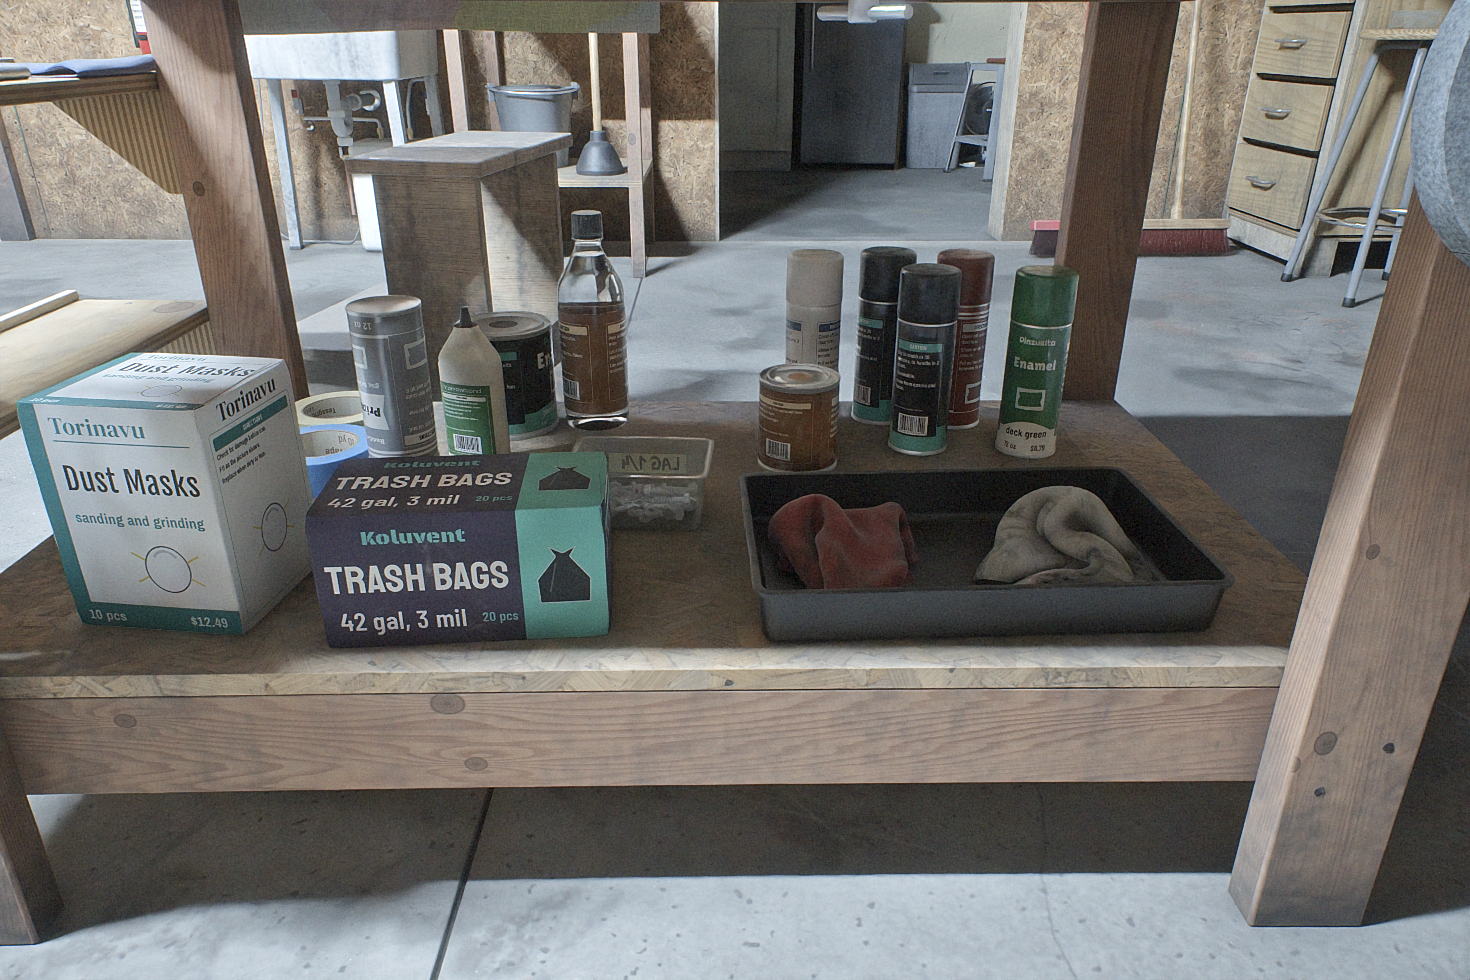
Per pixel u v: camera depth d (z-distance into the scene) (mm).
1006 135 3334
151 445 732
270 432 811
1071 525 903
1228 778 802
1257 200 3117
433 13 1180
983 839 900
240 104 1144
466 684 754
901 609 771
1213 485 1600
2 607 831
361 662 759
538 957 785
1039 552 877
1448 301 611
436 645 780
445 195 1309
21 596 847
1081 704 771
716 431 1197
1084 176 1191
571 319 1141
